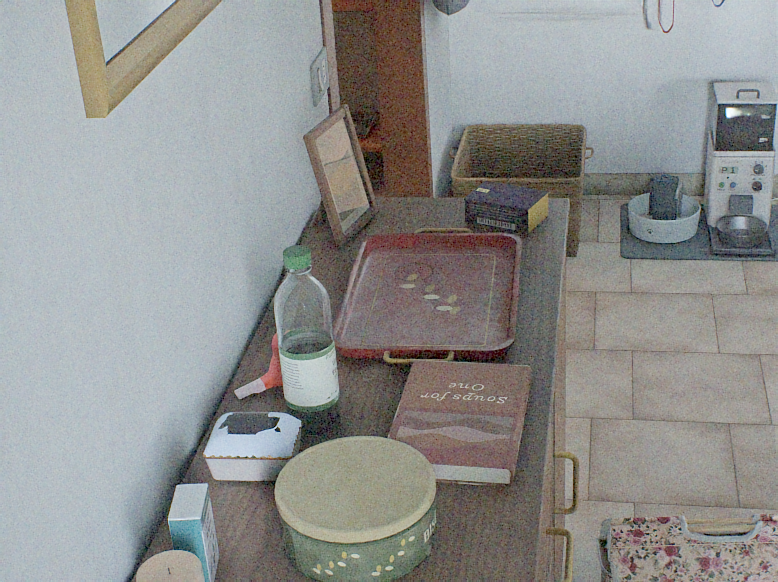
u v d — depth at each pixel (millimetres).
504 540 1405
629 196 4264
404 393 1633
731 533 2304
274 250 2014
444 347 1741
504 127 4184
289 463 1431
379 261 2029
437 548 1400
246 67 1837
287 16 2063
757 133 3984
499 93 4180
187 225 1594
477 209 2121
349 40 4491
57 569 1234
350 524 1329
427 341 1795
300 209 2178
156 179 1481
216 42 1695
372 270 2002
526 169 4234
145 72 1378
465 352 1732
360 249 2029
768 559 2263
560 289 1915
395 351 1746
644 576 2280
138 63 1365
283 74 2046
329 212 2060
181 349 1581
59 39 1213
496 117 4222
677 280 3715
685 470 2904
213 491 1519
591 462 2953
